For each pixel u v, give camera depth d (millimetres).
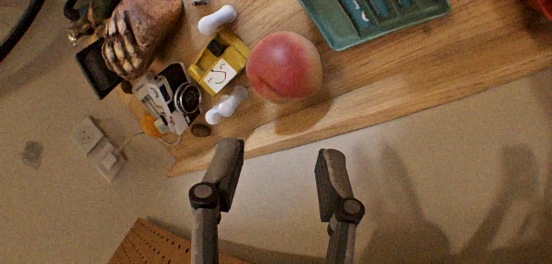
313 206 202
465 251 80
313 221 188
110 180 515
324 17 227
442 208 113
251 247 210
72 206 434
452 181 120
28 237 299
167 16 259
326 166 108
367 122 229
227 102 334
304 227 189
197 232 72
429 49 195
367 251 131
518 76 106
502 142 100
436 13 154
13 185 304
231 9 265
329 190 95
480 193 96
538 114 79
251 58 235
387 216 142
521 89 102
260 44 230
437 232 104
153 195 617
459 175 118
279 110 360
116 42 248
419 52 204
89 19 349
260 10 256
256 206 261
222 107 330
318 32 247
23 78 363
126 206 551
